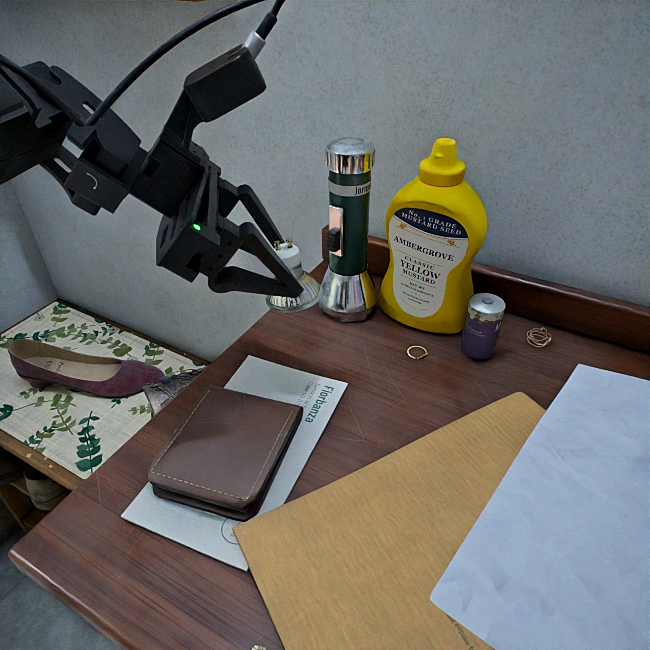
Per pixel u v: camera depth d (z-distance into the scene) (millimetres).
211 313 896
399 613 321
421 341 534
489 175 523
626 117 438
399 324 557
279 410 436
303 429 443
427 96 511
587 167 474
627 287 515
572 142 469
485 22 451
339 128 578
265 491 388
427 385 485
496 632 311
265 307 814
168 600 336
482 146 511
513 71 461
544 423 439
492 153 510
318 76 557
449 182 451
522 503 379
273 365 505
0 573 1160
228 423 422
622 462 405
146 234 865
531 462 406
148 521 376
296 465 414
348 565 345
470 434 429
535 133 480
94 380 902
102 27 669
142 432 445
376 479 399
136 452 429
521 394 468
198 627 323
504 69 464
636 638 308
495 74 470
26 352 901
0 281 1028
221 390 455
